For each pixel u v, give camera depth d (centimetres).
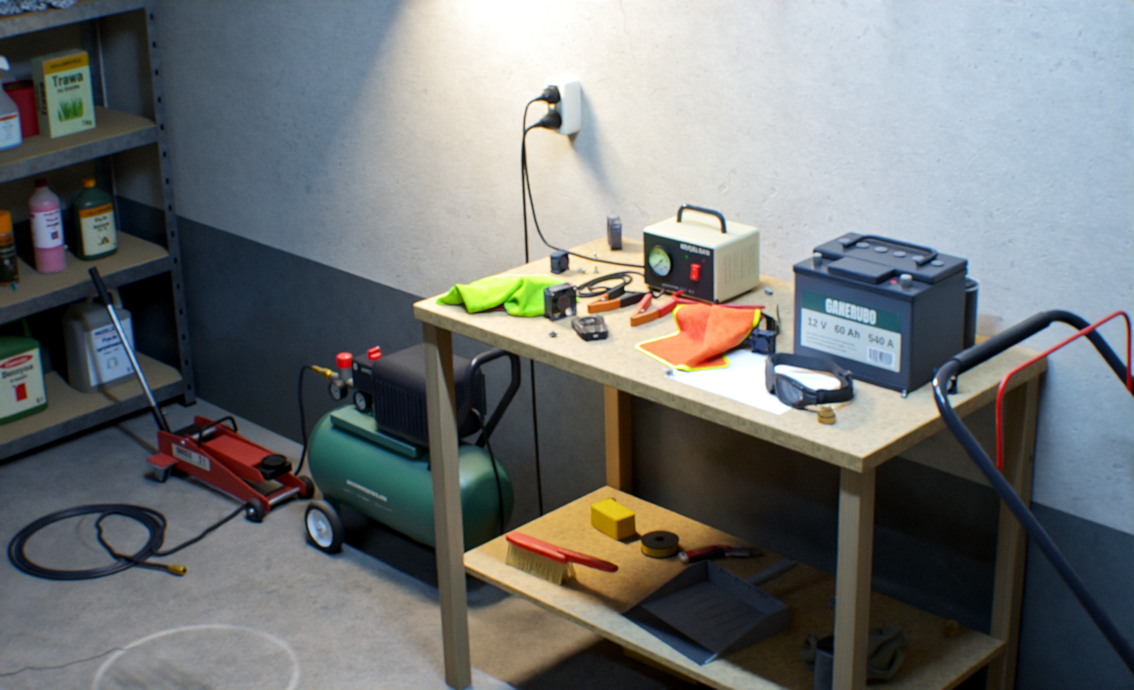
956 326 311.5
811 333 315.1
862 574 292.9
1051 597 333.3
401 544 442.3
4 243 483.0
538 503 432.1
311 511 438.4
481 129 409.6
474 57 404.6
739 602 354.2
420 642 399.1
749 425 298.0
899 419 295.2
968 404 302.5
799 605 352.8
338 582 425.4
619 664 388.3
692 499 394.6
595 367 320.5
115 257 506.7
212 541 446.1
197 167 496.7
